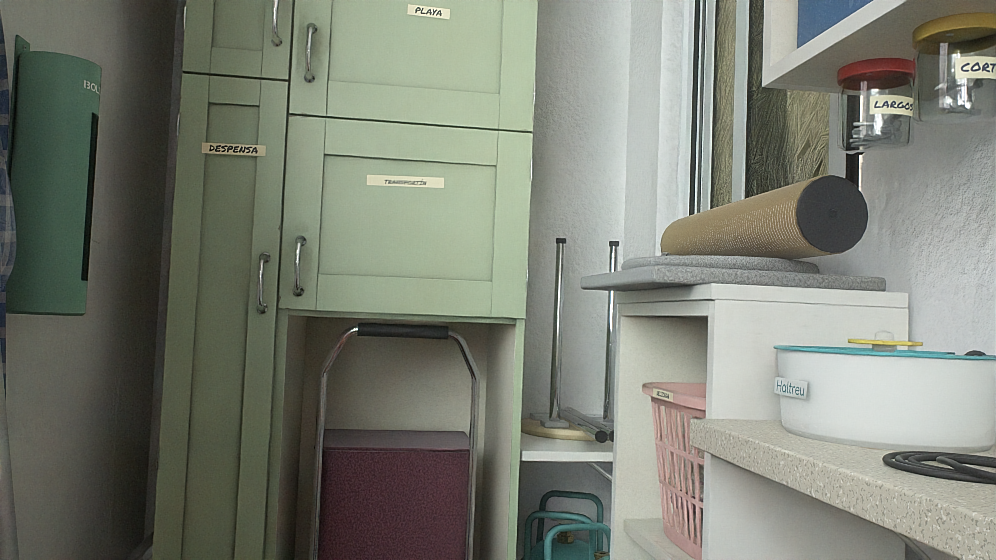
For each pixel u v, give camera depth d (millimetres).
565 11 2102
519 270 1596
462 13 1610
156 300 1900
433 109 1585
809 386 735
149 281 1836
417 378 1977
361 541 1643
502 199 1597
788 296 908
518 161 1606
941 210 904
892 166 995
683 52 1867
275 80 1555
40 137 1096
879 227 1015
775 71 873
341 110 1558
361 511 1646
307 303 1532
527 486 2031
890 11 678
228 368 1513
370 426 1955
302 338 1858
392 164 1576
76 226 1121
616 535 1225
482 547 1933
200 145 1516
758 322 902
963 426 683
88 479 1502
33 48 1187
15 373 1179
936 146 917
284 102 1543
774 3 891
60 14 1277
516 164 1605
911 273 950
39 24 1203
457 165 1595
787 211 907
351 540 1640
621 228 2098
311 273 1536
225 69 1529
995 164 827
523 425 1848
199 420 1501
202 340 1508
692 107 1835
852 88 859
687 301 975
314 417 1936
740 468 891
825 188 894
